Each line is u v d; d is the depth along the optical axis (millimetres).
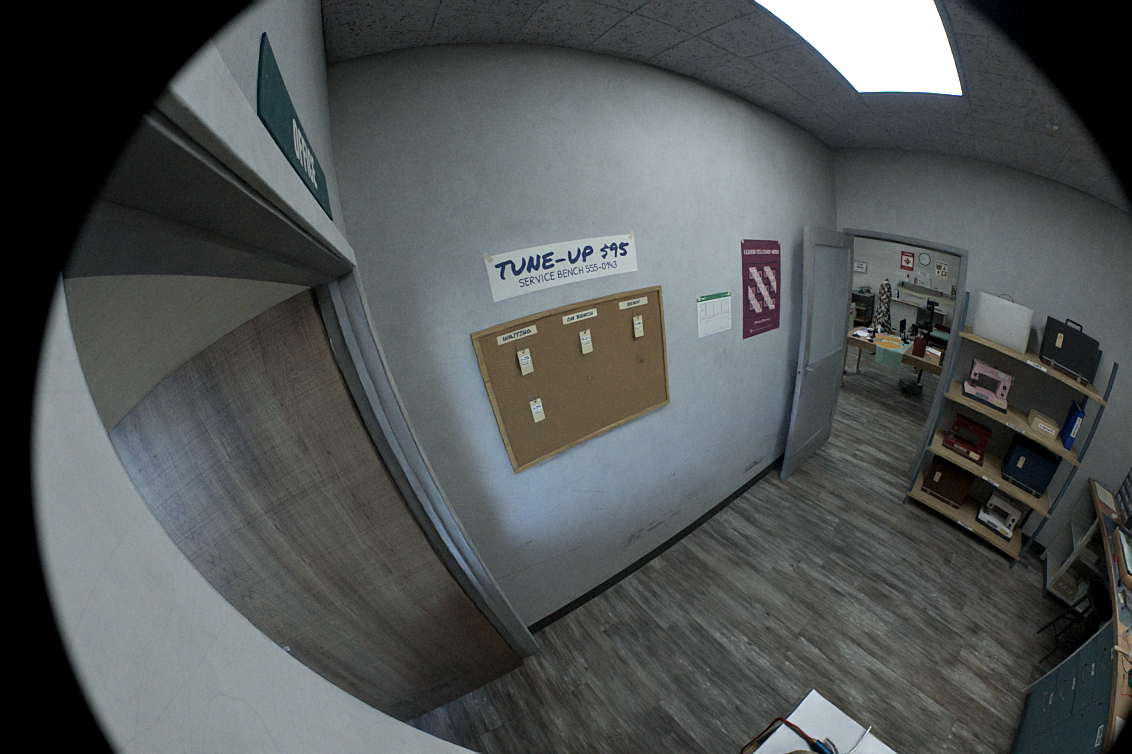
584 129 881
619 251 1209
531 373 1226
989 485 1695
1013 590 1204
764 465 2724
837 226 2049
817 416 2696
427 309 925
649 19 485
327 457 773
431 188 744
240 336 492
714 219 1387
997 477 1431
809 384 2310
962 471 1756
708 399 1908
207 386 464
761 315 1887
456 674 1437
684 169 1172
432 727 1363
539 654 1777
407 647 1193
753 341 1945
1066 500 999
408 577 1083
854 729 576
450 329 998
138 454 322
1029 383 1173
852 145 1454
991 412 1342
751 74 817
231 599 636
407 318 899
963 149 744
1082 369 632
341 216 592
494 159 796
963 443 1703
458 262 913
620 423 1573
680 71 864
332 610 923
